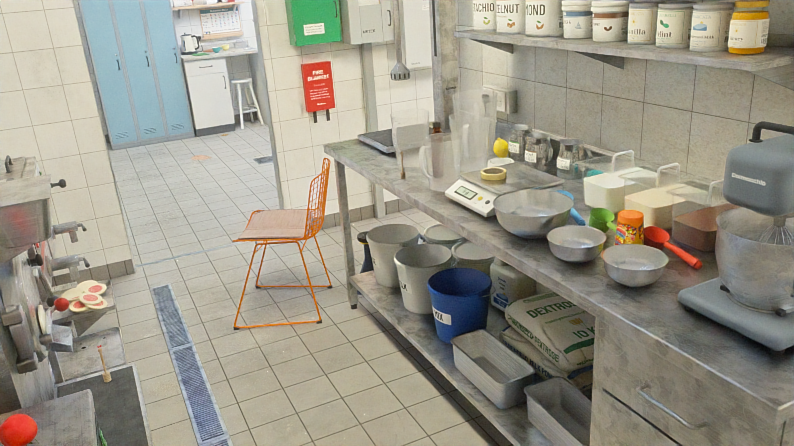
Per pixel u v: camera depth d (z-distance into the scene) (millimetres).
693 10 1776
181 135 7606
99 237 4028
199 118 7574
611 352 1628
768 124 1338
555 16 2300
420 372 2949
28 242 1521
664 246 1797
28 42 3570
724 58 1643
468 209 2261
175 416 2776
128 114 7286
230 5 7850
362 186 4700
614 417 1672
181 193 5683
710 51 1758
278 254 4301
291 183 4462
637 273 1606
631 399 1598
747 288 1393
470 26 3111
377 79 4507
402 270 2975
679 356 1390
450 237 3360
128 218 5172
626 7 2034
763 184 1300
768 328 1353
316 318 3474
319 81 4288
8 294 1513
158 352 3266
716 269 1720
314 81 4274
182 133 7595
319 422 2672
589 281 1707
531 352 2513
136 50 7131
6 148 3673
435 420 2633
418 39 4400
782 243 1508
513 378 2497
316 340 3267
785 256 1322
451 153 2933
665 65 2134
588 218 2109
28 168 2971
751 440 1298
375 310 3510
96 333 2912
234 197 5477
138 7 7016
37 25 3564
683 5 1818
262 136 7474
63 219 3910
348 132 4531
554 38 2273
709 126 2032
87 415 1323
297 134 4378
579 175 2472
